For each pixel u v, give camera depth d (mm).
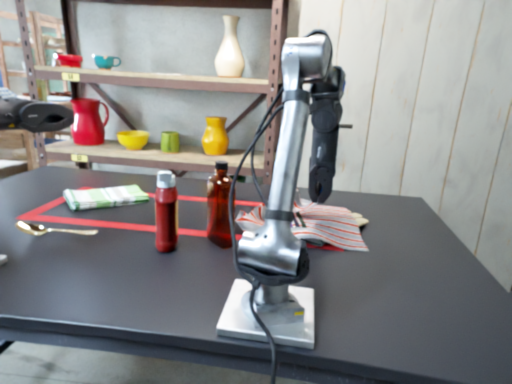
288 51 672
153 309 710
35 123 856
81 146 1821
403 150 1531
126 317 687
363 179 1593
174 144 1739
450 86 1441
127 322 674
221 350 638
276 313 647
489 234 1551
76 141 1829
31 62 1657
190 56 1874
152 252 928
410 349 641
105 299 737
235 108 1907
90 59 1957
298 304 666
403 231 1125
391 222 1191
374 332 676
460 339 675
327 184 1009
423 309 752
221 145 1739
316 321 695
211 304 730
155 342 655
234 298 724
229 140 1955
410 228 1150
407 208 1328
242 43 1820
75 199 1196
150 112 1982
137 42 1897
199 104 1930
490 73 1407
